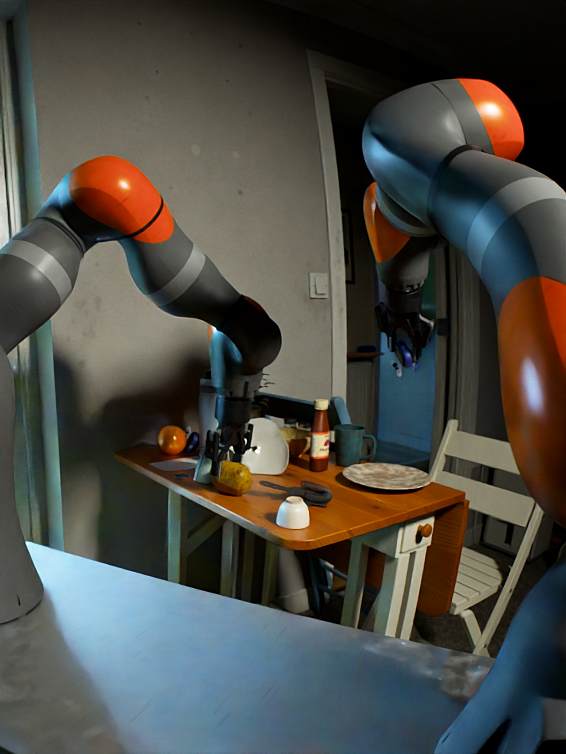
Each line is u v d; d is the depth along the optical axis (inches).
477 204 16.28
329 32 63.44
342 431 50.41
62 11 54.69
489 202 15.70
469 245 17.43
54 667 28.81
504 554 84.01
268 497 45.14
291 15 61.51
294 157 65.49
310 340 70.98
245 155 63.68
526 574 75.31
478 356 81.44
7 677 28.21
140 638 30.81
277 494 45.61
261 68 61.97
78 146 58.48
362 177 123.18
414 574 43.09
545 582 14.61
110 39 56.71
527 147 78.20
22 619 34.06
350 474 46.83
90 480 66.32
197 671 27.10
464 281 79.43
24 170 63.20
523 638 14.03
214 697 24.86
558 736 10.54
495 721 14.33
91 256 61.29
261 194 65.21
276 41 61.74
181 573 53.75
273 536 37.87
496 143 17.63
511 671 14.29
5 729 24.15
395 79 67.17
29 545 45.54
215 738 22.06
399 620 44.61
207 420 58.10
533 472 12.39
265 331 39.85
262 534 39.11
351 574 53.57
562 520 11.88
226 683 25.78
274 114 63.64
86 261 61.25
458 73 70.92
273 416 66.12
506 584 44.03
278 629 29.81
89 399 64.40
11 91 60.90
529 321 12.97
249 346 40.08
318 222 68.15
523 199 14.37
